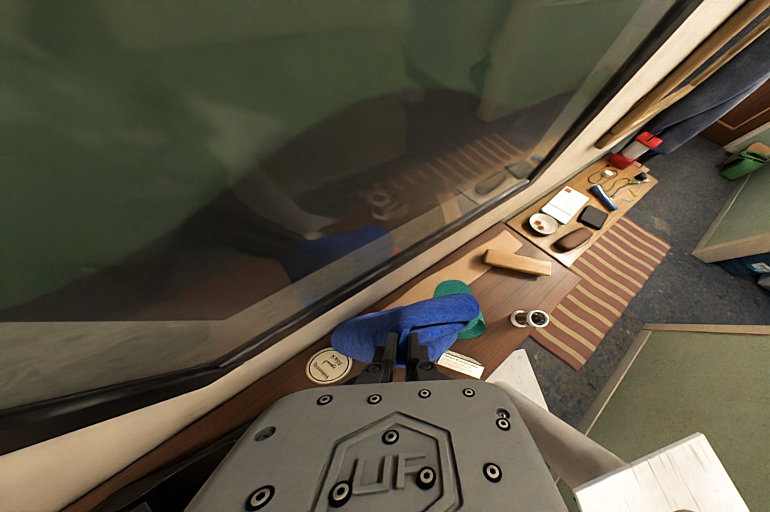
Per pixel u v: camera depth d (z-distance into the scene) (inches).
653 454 17.92
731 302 71.69
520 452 2.86
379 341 8.33
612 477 16.57
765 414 31.58
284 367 15.50
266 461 2.52
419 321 7.97
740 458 29.49
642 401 44.41
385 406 3.39
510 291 21.06
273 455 2.59
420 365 5.38
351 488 2.28
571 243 28.91
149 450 12.83
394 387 3.83
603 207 35.20
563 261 29.29
